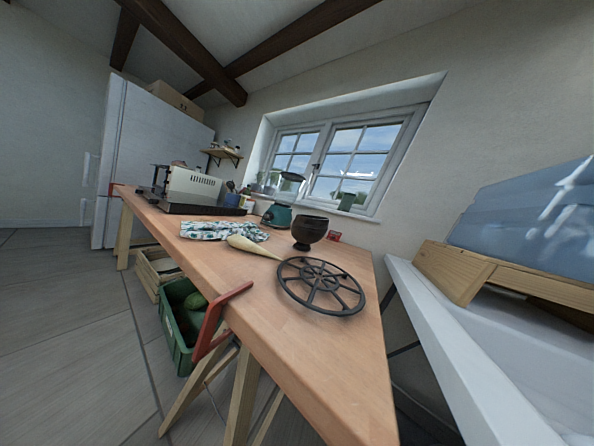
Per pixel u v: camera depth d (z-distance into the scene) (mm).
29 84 983
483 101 479
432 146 544
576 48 391
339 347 138
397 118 763
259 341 132
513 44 451
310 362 119
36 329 544
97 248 1066
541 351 200
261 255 311
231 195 997
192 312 757
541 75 419
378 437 86
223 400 472
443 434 479
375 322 184
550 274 208
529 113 427
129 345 560
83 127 1208
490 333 224
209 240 329
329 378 110
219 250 289
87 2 781
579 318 285
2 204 1070
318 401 98
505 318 249
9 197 1080
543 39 421
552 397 190
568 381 186
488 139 469
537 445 88
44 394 405
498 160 455
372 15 584
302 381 106
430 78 575
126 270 957
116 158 983
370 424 90
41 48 969
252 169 1222
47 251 965
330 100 805
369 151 835
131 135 980
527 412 106
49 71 1017
